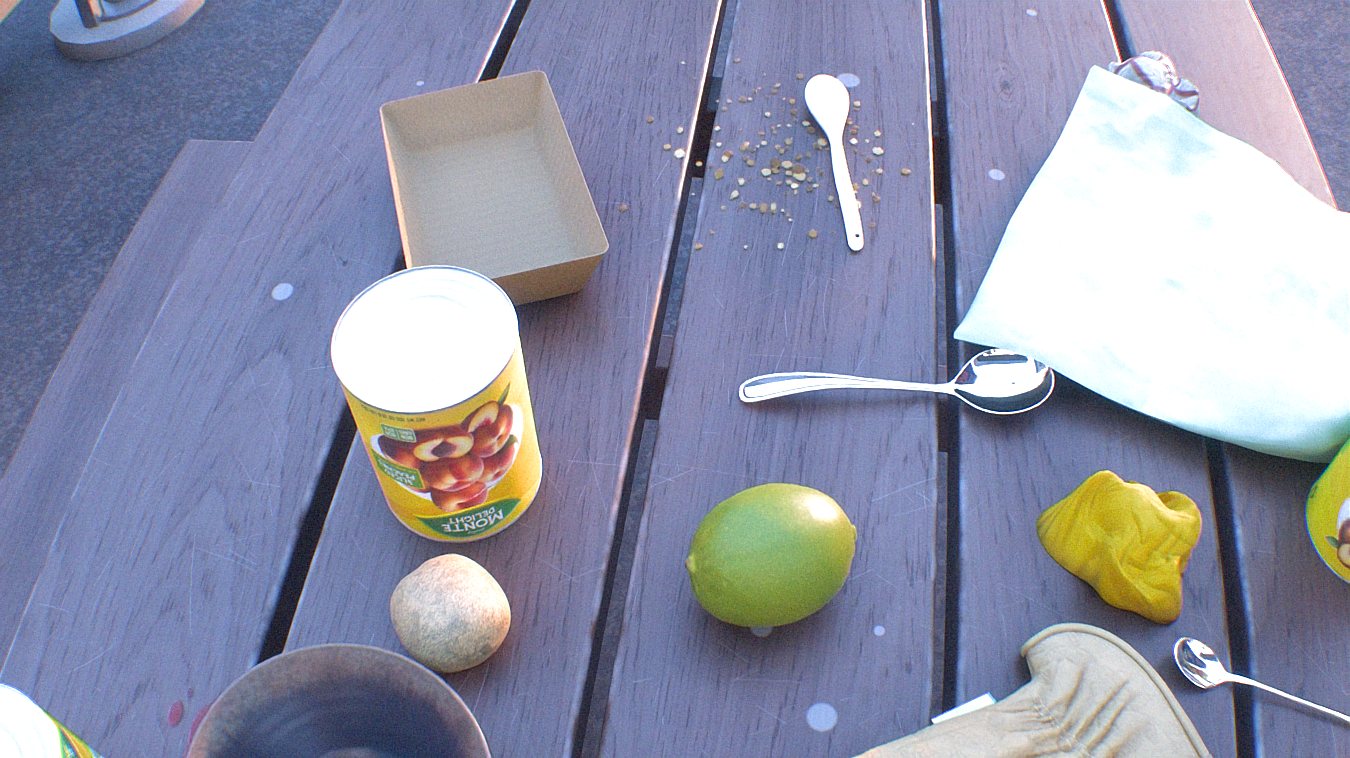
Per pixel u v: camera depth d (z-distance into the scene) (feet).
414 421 1.359
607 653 3.984
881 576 1.578
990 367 1.794
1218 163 2.114
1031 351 1.750
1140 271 1.932
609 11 2.450
